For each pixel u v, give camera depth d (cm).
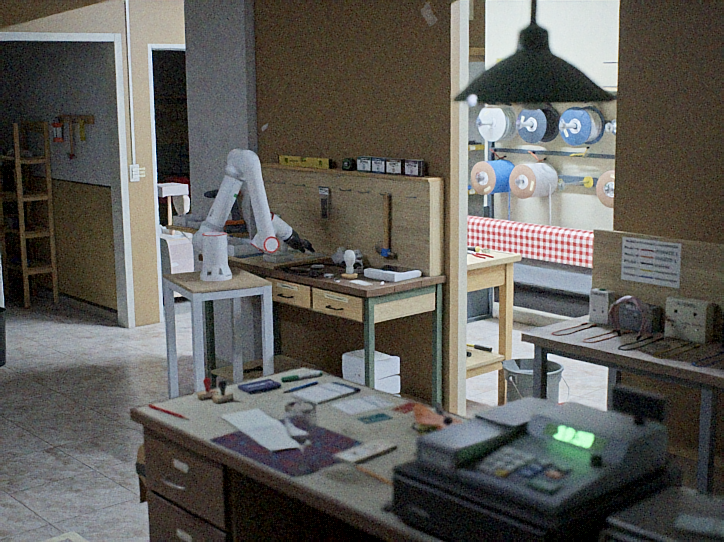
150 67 756.8
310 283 504.6
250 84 602.7
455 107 494.4
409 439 260.9
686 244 384.4
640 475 203.0
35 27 694.9
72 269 838.0
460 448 204.4
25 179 874.0
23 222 833.9
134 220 764.5
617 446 200.6
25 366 671.7
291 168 572.2
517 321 777.1
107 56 744.0
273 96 594.3
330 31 550.1
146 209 770.0
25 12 688.8
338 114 553.9
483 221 736.6
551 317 752.9
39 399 601.4
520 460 203.1
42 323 791.1
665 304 394.5
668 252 390.6
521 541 185.8
